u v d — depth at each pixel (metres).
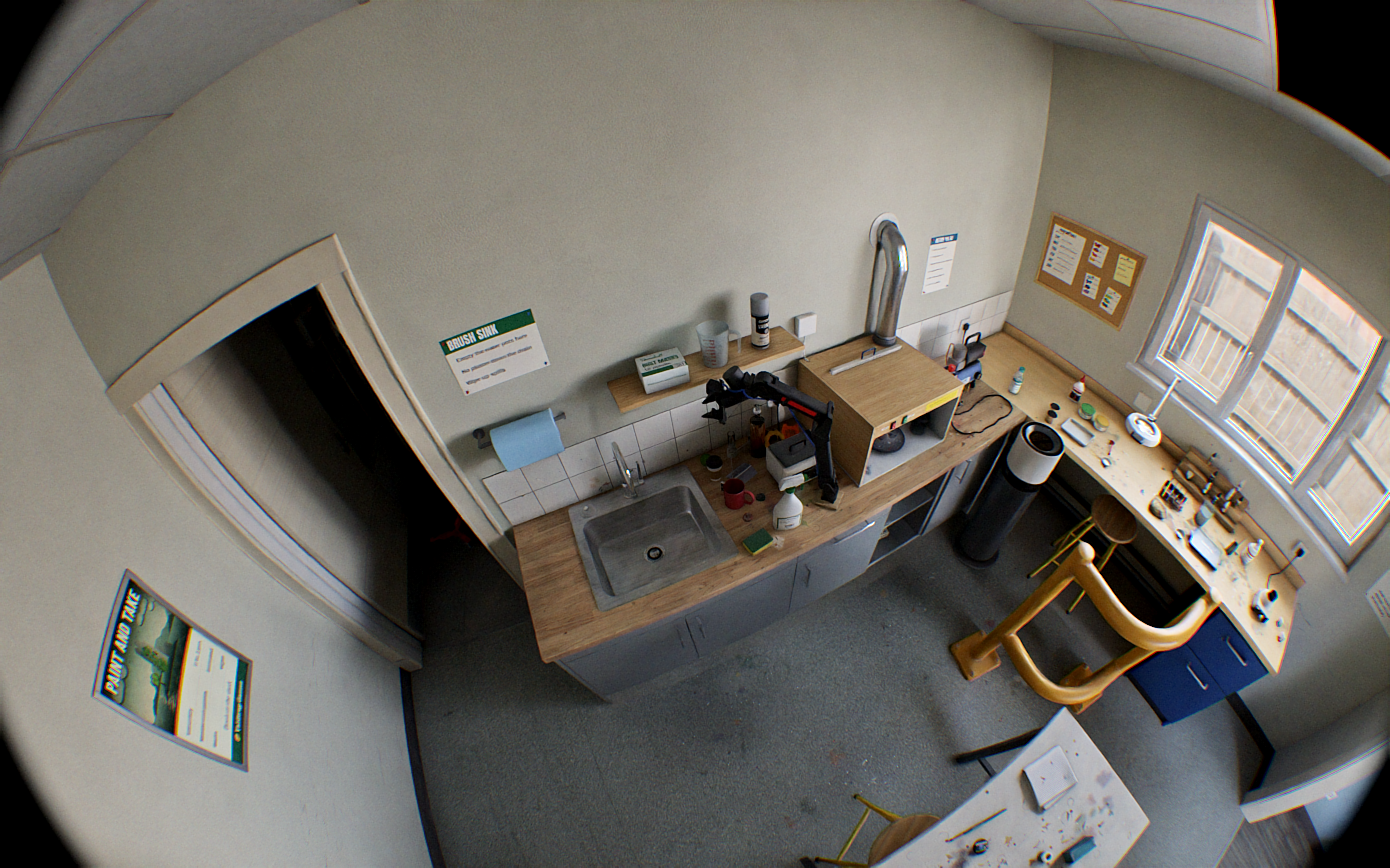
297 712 1.019
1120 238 1.468
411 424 1.236
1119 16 0.553
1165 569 1.597
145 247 0.494
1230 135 0.658
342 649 1.522
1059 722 0.868
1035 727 1.456
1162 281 1.325
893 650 1.954
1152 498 1.359
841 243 1.547
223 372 1.131
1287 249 0.619
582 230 1.149
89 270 0.368
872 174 1.404
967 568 2.222
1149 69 0.860
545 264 1.163
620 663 1.613
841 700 1.808
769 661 2.013
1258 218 0.702
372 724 1.432
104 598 0.377
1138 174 1.216
